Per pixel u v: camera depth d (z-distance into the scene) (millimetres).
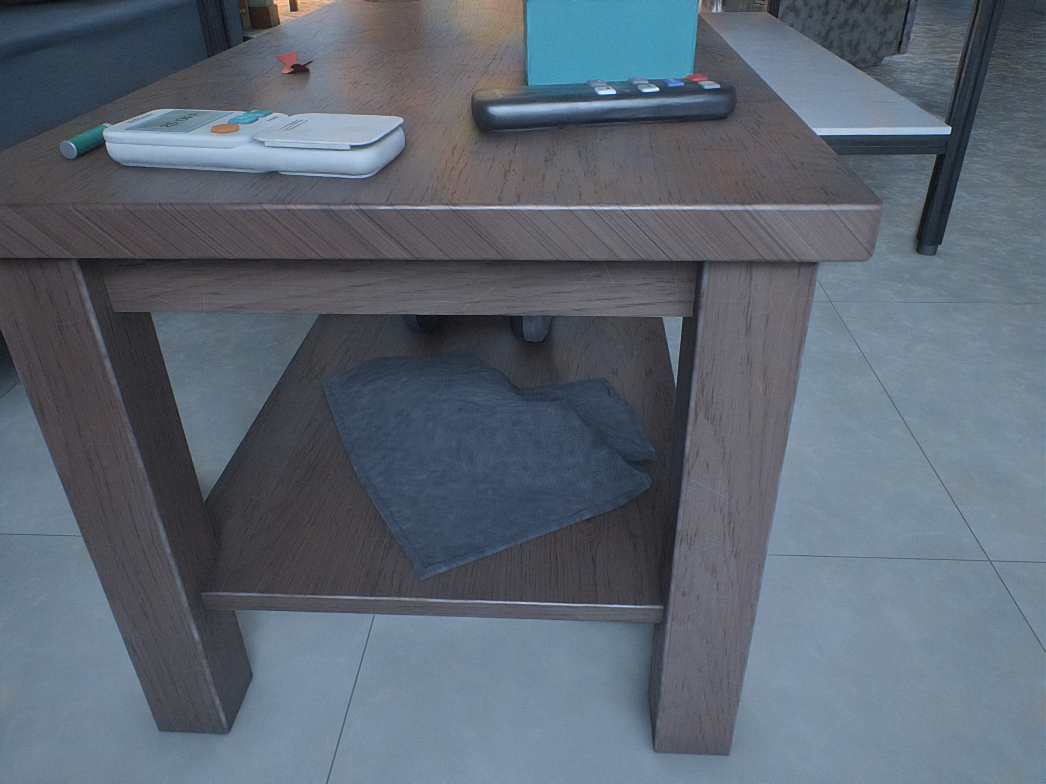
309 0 5355
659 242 399
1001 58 3104
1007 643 723
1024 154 2011
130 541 553
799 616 755
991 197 1743
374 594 598
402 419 761
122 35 1301
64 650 738
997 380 1104
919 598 770
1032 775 616
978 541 835
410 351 916
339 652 730
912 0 2905
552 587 601
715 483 497
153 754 646
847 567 807
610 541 642
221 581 613
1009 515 869
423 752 643
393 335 950
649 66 605
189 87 656
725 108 521
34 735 663
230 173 448
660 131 506
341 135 434
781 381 458
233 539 653
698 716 611
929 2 4599
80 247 420
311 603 602
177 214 407
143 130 453
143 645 608
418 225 402
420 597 595
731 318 440
